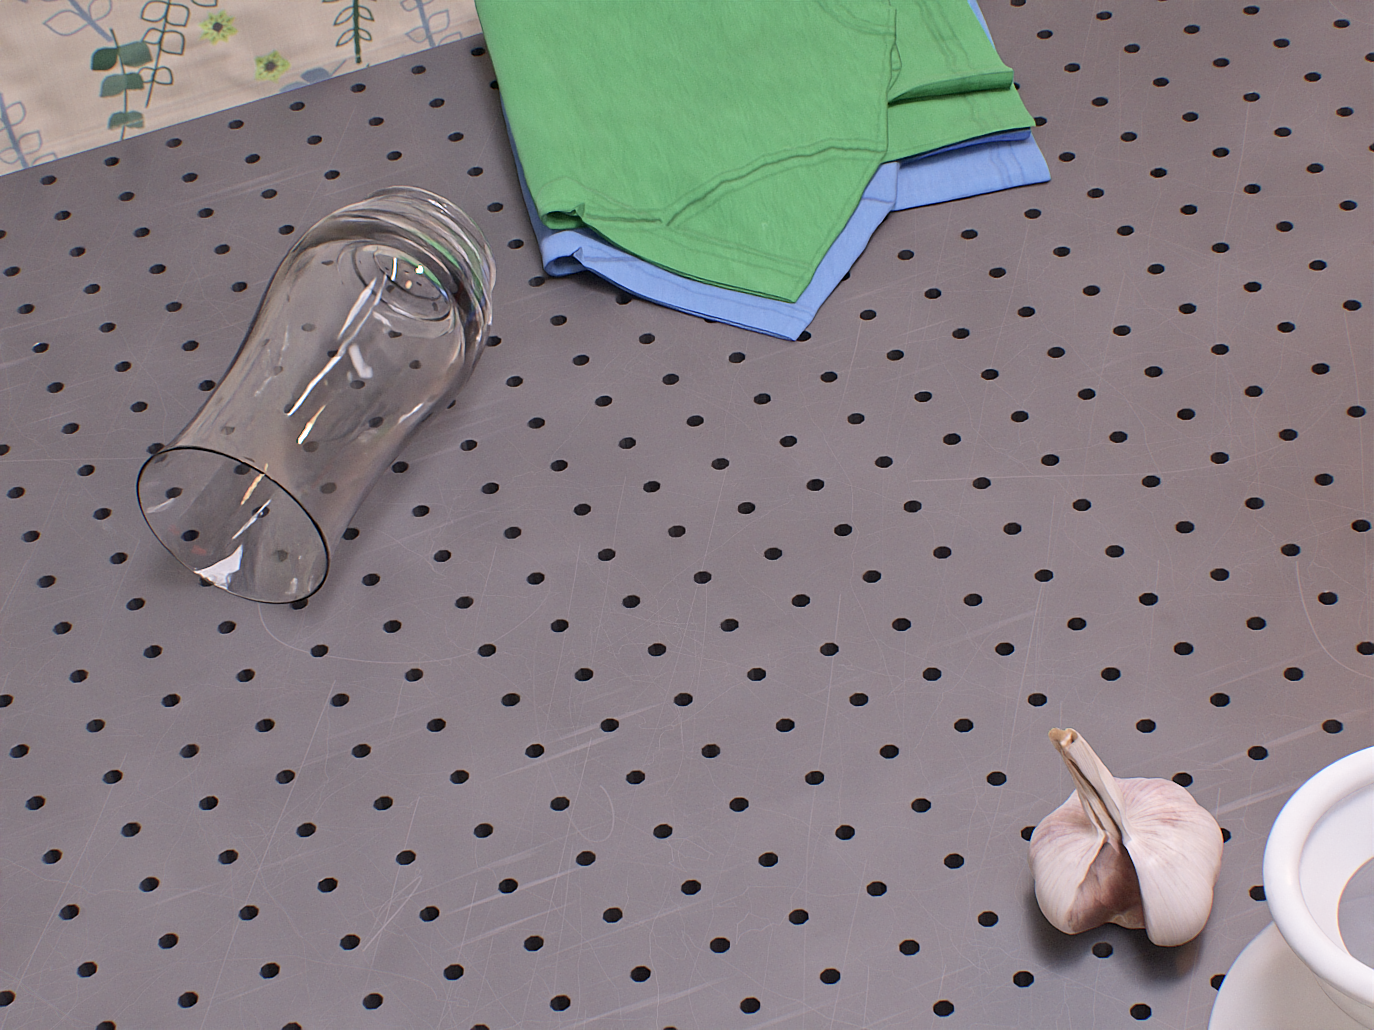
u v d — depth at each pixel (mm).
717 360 1219
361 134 1344
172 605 1156
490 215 1296
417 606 1143
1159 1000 988
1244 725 1062
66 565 1177
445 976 1027
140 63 1339
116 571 1172
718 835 1053
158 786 1095
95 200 1330
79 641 1148
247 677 1133
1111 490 1147
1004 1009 991
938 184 1275
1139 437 1165
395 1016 1014
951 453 1169
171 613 1154
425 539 1167
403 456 1200
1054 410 1179
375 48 1373
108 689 1130
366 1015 1016
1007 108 1297
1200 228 1243
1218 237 1238
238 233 1305
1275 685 1073
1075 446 1165
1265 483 1141
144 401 1237
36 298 1289
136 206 1325
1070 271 1234
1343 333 1192
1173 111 1296
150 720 1117
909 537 1141
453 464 1194
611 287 1256
